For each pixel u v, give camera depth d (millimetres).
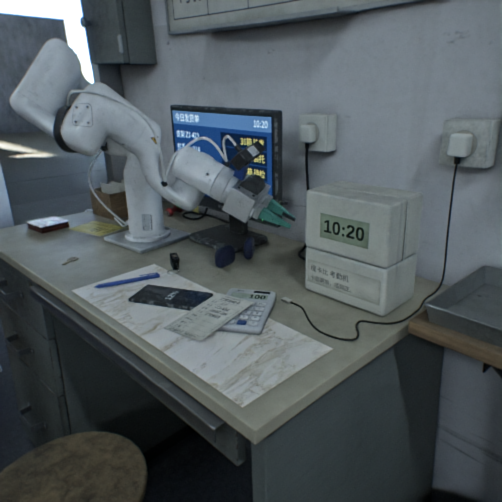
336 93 1136
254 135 1138
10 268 1329
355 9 1036
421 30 963
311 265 991
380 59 1037
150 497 1461
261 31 1259
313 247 976
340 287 951
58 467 974
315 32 1140
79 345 1307
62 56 972
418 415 1045
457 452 1143
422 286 1030
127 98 1819
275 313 928
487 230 961
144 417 1523
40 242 1367
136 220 1309
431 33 951
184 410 729
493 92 896
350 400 825
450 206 938
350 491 895
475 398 1073
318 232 955
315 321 895
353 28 1067
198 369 757
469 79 920
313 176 1247
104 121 964
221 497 1450
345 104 1125
